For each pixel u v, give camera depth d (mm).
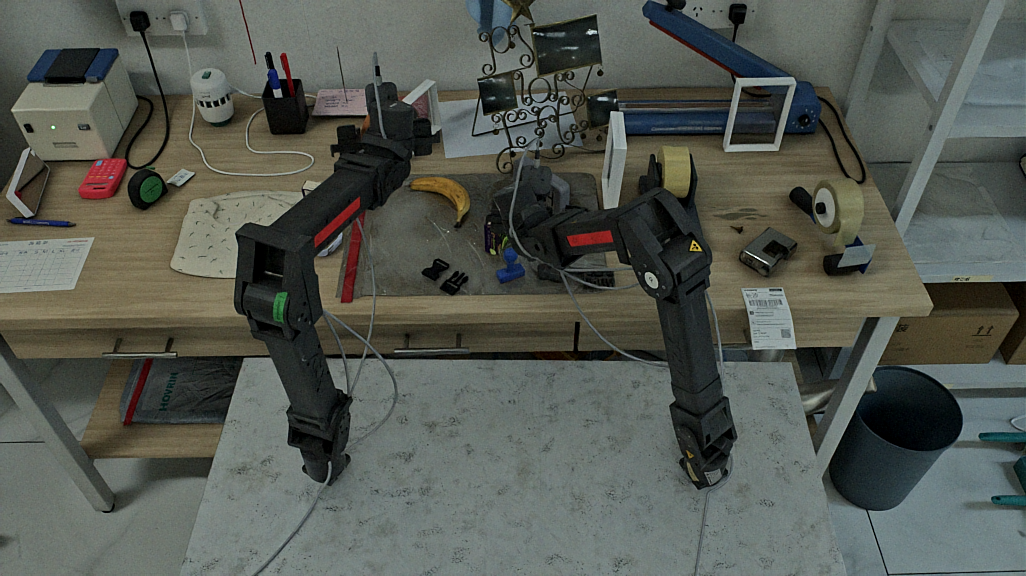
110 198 1710
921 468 1891
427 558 1191
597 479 1278
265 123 1885
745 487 1267
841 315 1517
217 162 1789
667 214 1118
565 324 1555
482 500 1254
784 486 1268
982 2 1419
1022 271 1884
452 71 1960
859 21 1884
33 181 1695
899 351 2168
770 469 1288
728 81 1992
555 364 1430
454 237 1627
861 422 1876
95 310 1499
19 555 1978
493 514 1238
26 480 2116
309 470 1259
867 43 1882
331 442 1244
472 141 1836
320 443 1226
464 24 1874
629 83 1992
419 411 1364
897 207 1750
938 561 1963
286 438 1329
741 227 1630
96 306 1506
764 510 1241
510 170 1743
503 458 1303
